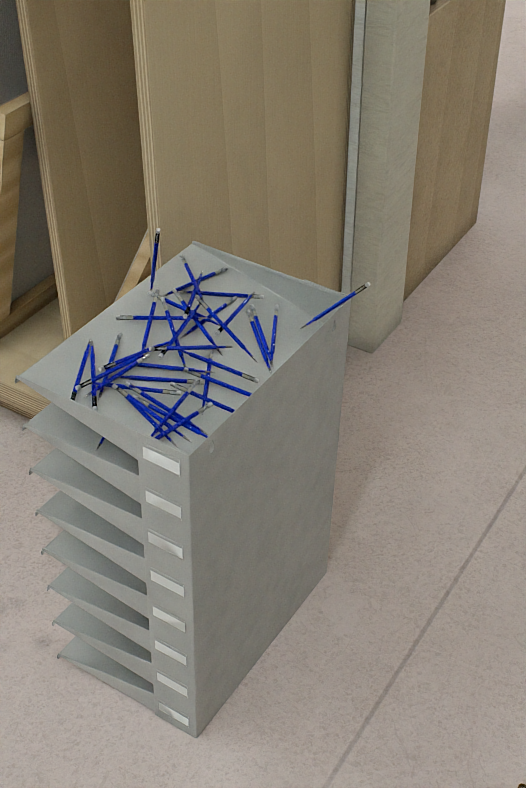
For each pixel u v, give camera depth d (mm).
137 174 1605
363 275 1710
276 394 1071
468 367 1762
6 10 1396
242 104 1302
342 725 1244
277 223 1482
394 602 1384
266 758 1211
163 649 1161
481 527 1485
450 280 1962
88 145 1484
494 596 1390
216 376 1099
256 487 1114
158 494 1009
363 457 1596
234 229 1385
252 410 1036
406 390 1717
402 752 1216
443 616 1366
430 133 1754
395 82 1509
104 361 1080
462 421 1658
